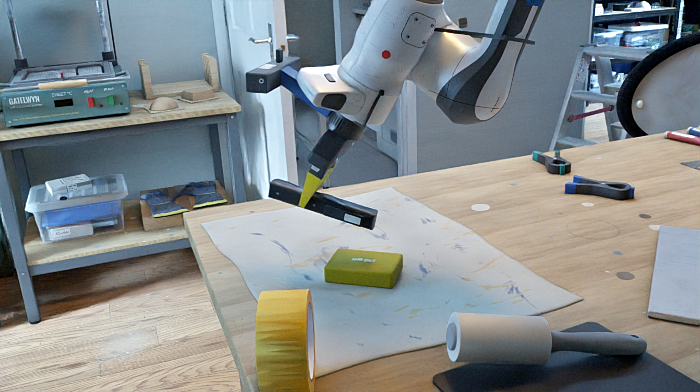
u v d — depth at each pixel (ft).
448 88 2.765
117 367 7.535
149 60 9.993
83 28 9.550
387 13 2.645
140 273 9.787
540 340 2.311
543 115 12.777
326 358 2.531
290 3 20.259
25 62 8.996
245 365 2.521
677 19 18.440
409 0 2.616
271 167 8.965
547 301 2.854
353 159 14.659
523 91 12.455
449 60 2.779
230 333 2.745
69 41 9.538
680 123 9.857
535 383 2.312
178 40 10.049
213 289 3.117
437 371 2.428
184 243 8.922
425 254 3.354
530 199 4.012
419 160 12.132
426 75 2.858
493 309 2.814
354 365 2.486
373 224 3.116
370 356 2.529
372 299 2.947
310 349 2.438
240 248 3.528
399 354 2.541
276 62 3.045
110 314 8.683
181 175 10.694
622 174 4.358
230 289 3.106
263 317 2.187
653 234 3.456
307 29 20.684
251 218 3.924
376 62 2.725
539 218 3.729
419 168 12.183
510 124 12.578
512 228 3.616
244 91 9.886
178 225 9.179
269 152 8.931
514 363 2.348
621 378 2.316
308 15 20.562
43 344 8.070
